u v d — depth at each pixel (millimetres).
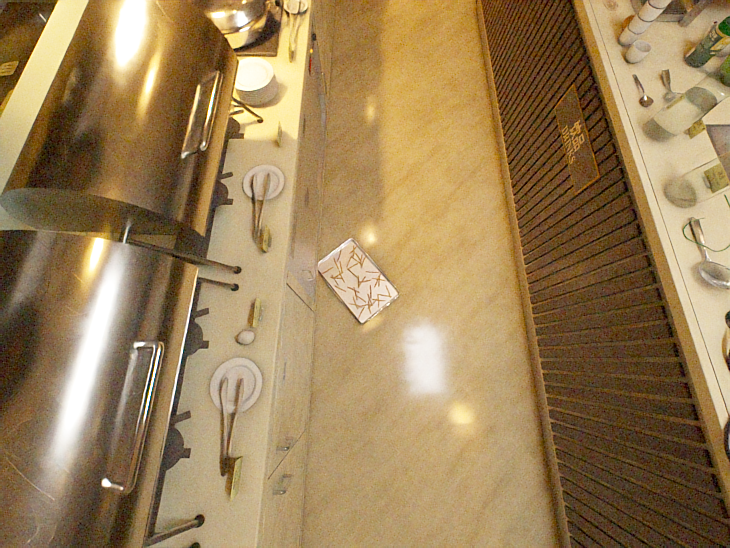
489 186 2030
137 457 486
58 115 583
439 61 2395
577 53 1315
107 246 541
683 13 1214
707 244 924
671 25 1227
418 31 2503
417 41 2467
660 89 1120
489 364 1670
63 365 471
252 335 871
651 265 977
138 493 529
